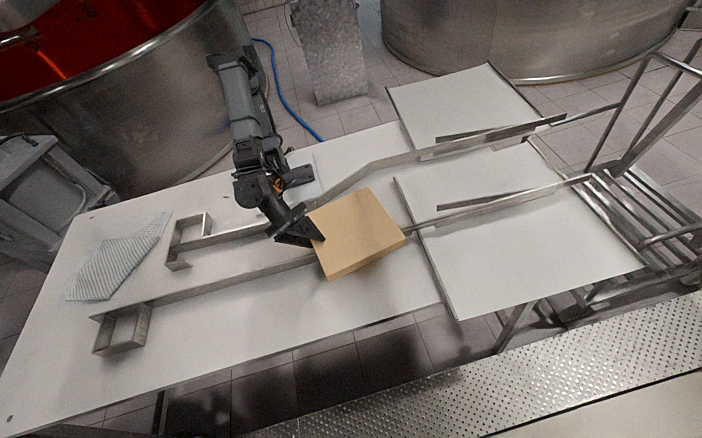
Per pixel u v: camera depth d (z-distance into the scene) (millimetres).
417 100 1192
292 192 985
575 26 2153
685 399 1144
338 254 741
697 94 1133
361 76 2690
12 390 746
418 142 1042
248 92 730
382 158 967
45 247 1545
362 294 750
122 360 746
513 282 704
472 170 931
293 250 863
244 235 911
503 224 801
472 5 2239
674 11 2277
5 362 1743
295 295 778
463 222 824
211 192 1068
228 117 2526
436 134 1055
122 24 3628
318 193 964
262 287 807
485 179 901
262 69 3124
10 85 3177
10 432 687
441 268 751
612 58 2356
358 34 2435
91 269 916
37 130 1799
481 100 1127
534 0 2076
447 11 2368
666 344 1124
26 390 740
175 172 2355
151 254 939
